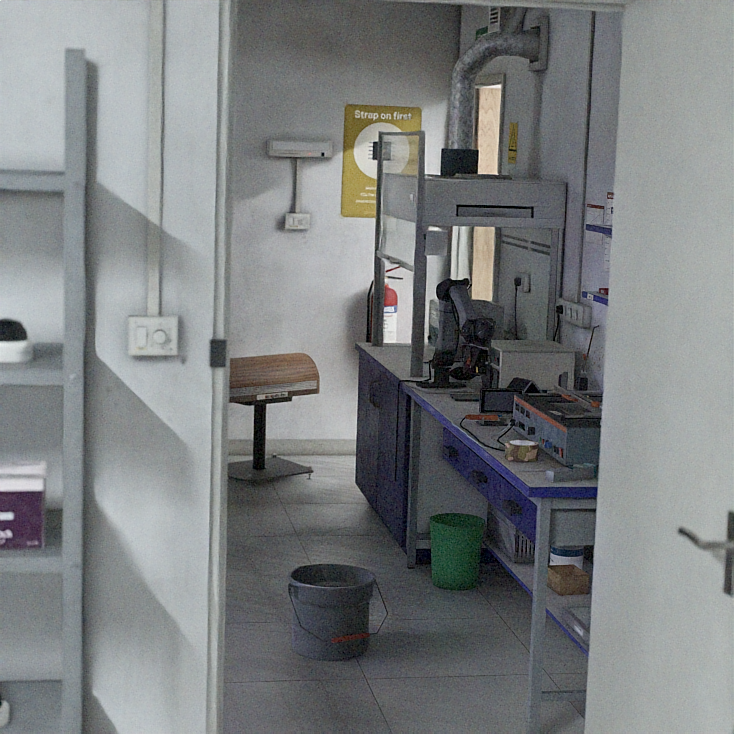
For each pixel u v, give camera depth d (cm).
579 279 610.2
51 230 321.5
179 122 322.6
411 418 619.9
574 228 619.3
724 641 272.8
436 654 519.4
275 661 507.2
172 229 325.6
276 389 772.1
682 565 295.1
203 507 335.5
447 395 586.0
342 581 530.7
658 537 309.5
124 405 329.4
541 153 667.2
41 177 281.2
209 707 344.0
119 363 327.9
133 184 322.9
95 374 327.4
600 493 350.4
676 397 299.8
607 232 525.7
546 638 540.3
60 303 324.0
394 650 522.1
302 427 840.4
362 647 513.2
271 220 821.0
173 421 331.7
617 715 335.3
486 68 765.0
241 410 833.4
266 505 723.9
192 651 339.9
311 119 816.7
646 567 316.8
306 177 820.7
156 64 318.8
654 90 315.7
